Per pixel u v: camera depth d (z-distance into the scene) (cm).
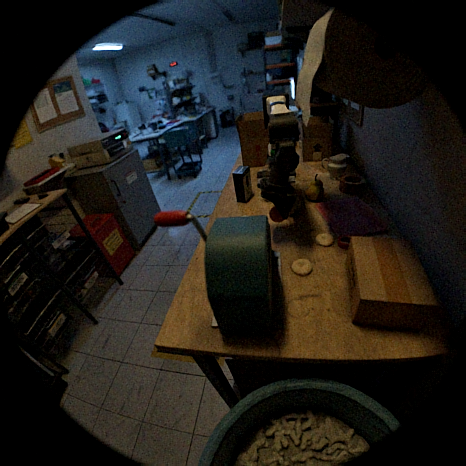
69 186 187.6
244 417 41.3
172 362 129.3
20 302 109.1
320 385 42.6
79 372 127.4
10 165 129.4
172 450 91.0
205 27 541.5
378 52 42.1
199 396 111.9
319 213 80.8
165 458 87.6
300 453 41.1
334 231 71.0
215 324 49.8
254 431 46.1
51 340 130.1
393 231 66.9
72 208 141.2
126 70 663.8
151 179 402.8
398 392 59.0
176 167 437.9
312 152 120.6
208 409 106.2
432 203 51.3
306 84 48.9
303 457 39.6
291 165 53.2
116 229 195.7
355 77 38.9
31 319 145.6
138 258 217.1
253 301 38.6
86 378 124.0
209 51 609.6
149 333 147.6
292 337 45.4
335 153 129.9
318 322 47.2
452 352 35.5
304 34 212.8
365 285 42.5
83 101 195.8
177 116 483.1
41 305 156.5
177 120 428.7
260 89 626.8
